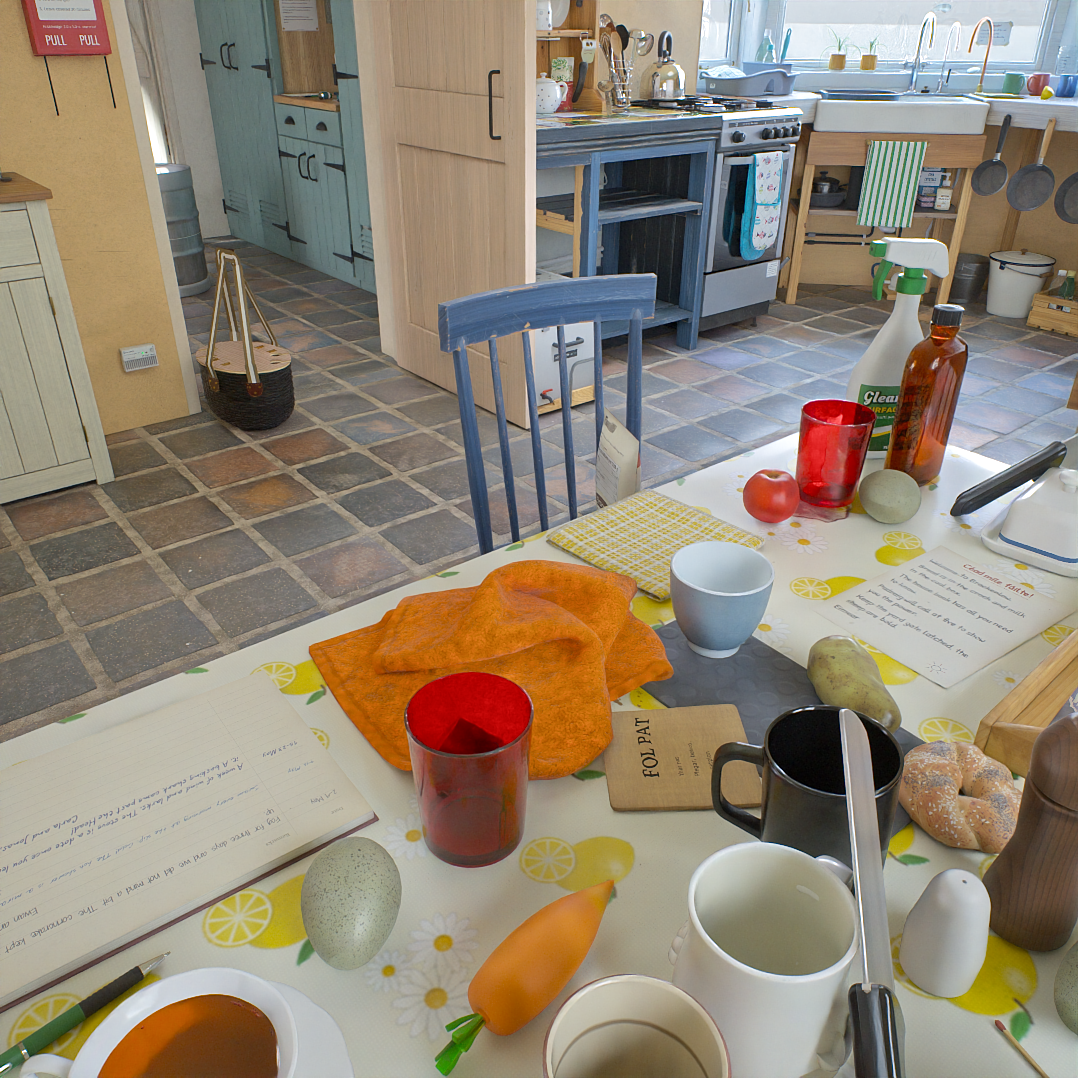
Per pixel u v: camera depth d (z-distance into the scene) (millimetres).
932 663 799
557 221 3460
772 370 3749
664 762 685
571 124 3173
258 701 734
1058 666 765
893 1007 416
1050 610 873
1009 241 4689
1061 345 4070
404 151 3247
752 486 994
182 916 568
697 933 438
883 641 828
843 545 980
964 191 4292
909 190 4234
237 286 2955
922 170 4521
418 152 3182
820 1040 436
